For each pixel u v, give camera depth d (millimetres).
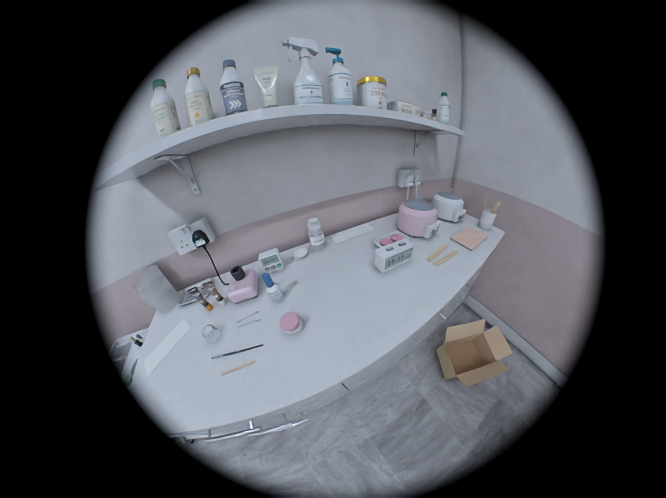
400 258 454
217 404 168
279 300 389
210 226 420
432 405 617
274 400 196
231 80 193
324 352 280
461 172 902
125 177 155
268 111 235
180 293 409
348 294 405
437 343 957
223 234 458
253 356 266
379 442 494
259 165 420
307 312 365
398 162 675
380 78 317
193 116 194
